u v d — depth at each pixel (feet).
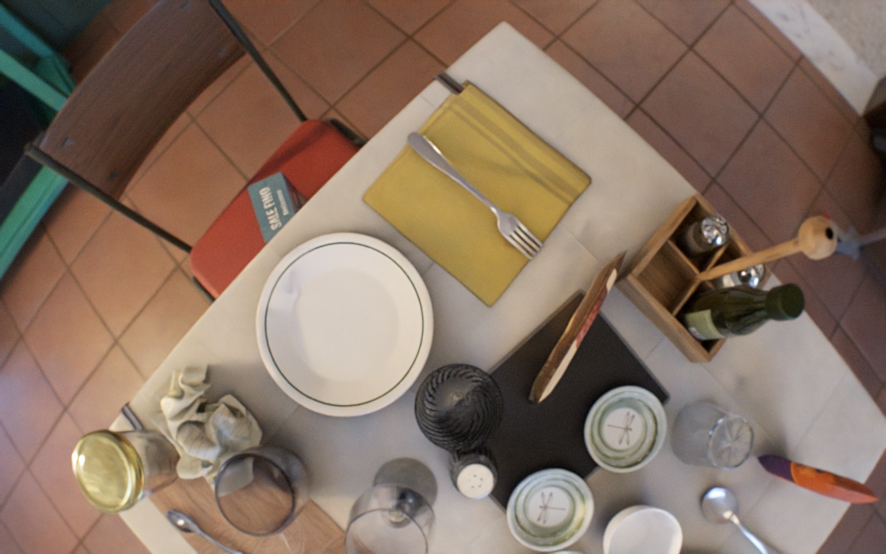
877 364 4.375
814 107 4.786
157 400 1.907
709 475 1.902
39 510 4.125
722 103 4.767
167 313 4.453
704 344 1.922
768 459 1.786
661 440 1.843
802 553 1.835
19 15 3.861
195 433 1.795
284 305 1.969
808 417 1.930
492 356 1.976
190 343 1.977
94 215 4.591
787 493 1.882
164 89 2.363
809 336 1.983
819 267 4.529
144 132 2.418
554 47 4.834
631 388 1.872
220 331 1.985
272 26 4.870
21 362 4.362
